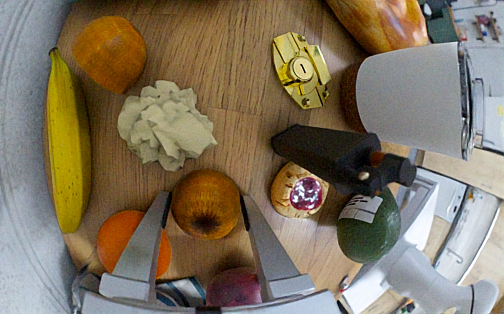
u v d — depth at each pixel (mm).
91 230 112
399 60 73
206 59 108
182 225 105
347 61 134
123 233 84
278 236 162
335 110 143
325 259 194
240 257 158
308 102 133
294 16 112
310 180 138
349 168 58
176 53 102
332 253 195
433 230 1145
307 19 115
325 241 183
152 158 94
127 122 82
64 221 75
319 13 116
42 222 74
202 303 156
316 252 185
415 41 113
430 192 306
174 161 103
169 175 123
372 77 96
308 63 109
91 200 108
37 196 72
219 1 96
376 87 94
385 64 85
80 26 65
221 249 150
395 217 114
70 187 74
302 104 132
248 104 124
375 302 1310
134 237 76
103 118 98
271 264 83
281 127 135
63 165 68
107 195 112
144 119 79
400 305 1110
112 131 102
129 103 81
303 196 141
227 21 103
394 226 110
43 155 82
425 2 863
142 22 86
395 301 1230
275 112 131
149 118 79
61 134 64
